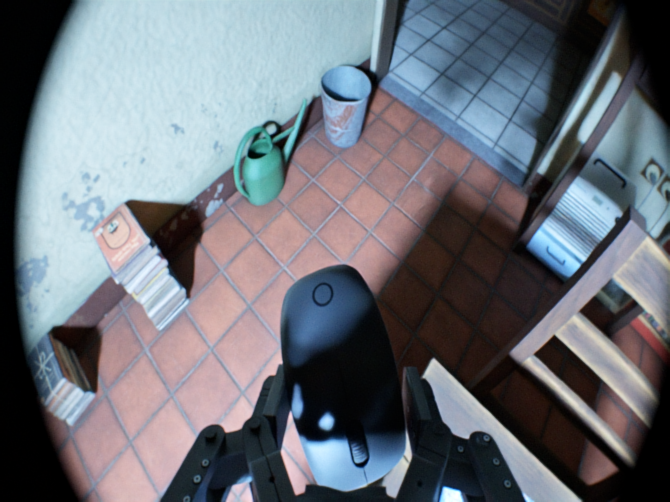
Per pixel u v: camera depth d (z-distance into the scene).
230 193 1.475
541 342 0.501
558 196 1.161
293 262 1.349
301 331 0.156
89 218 0.940
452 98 2.003
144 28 0.820
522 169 1.741
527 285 1.379
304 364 0.150
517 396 1.143
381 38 1.790
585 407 0.509
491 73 2.206
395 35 2.340
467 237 1.481
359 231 1.451
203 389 1.079
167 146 1.082
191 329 1.177
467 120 1.906
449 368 1.182
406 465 0.370
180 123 1.083
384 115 1.862
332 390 0.146
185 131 1.117
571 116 1.291
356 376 0.148
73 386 0.908
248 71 1.226
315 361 0.149
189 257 1.322
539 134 1.916
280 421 0.142
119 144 0.923
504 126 1.915
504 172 1.714
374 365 0.151
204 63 1.047
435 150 1.751
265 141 1.406
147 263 0.975
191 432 1.009
